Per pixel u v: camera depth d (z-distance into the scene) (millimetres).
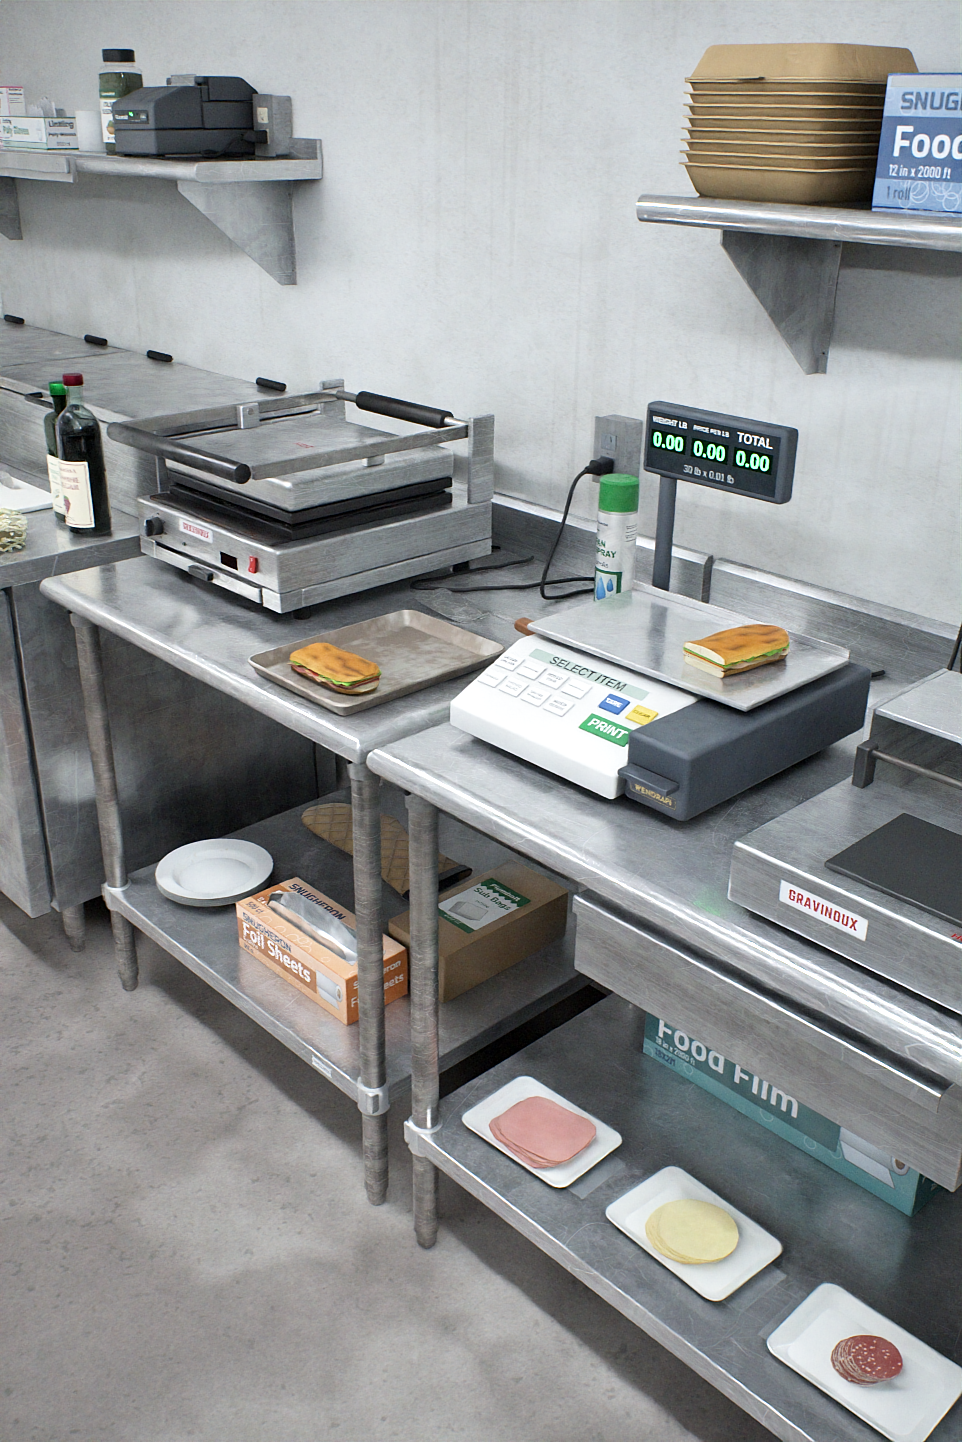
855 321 1905
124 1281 2062
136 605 2240
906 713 1484
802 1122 1974
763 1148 1994
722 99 1662
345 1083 2136
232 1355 1943
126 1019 2650
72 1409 1858
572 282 2266
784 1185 1926
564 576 2407
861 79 1578
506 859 2746
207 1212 2193
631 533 2139
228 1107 2423
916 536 1933
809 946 1358
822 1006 1311
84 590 2304
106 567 2418
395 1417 1855
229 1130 2369
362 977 2010
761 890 1372
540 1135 1975
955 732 1440
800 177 1615
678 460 1846
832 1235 1841
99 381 2900
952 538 1892
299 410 2744
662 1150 1988
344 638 2088
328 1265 2097
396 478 2238
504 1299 2042
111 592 2297
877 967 1291
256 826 2856
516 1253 2124
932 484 1891
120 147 2661
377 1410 1865
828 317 1931
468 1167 1951
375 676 1925
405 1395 1887
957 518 1878
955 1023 1246
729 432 1770
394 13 2386
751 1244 1820
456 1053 2207
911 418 1885
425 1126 2013
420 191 2468
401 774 1723
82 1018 2650
